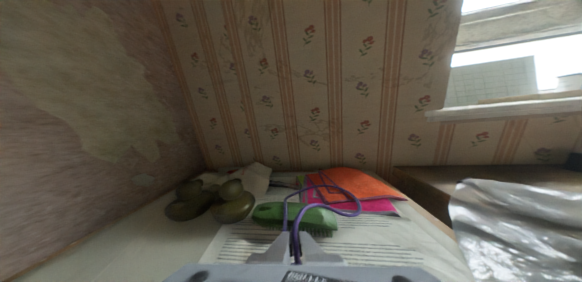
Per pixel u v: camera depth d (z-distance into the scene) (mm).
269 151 464
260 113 428
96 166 258
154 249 187
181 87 454
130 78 324
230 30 371
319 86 371
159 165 369
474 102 440
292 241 126
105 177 268
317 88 374
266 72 387
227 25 369
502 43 419
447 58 303
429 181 293
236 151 490
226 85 422
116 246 198
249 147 475
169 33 406
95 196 253
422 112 343
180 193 235
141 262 170
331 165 436
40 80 210
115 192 280
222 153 506
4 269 173
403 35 305
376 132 379
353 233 183
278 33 351
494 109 291
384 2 295
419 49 307
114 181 280
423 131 356
